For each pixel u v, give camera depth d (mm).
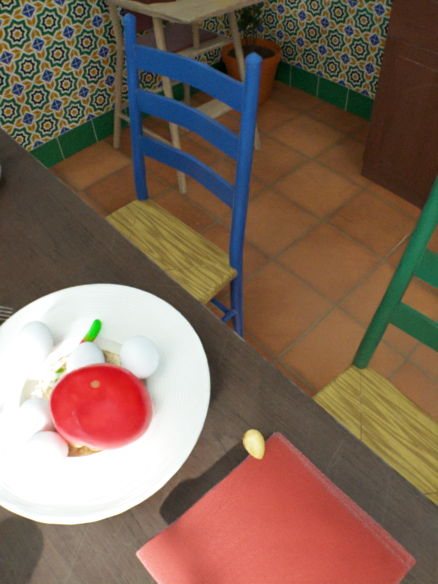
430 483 729
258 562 400
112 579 414
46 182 813
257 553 405
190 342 534
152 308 569
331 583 383
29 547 433
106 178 2017
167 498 465
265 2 2234
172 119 975
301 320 1495
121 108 1984
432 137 1536
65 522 407
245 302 1551
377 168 1833
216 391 541
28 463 420
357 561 393
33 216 755
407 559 390
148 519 451
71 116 2017
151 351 496
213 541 414
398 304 730
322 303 1533
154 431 477
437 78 1379
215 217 1818
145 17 1683
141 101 1000
